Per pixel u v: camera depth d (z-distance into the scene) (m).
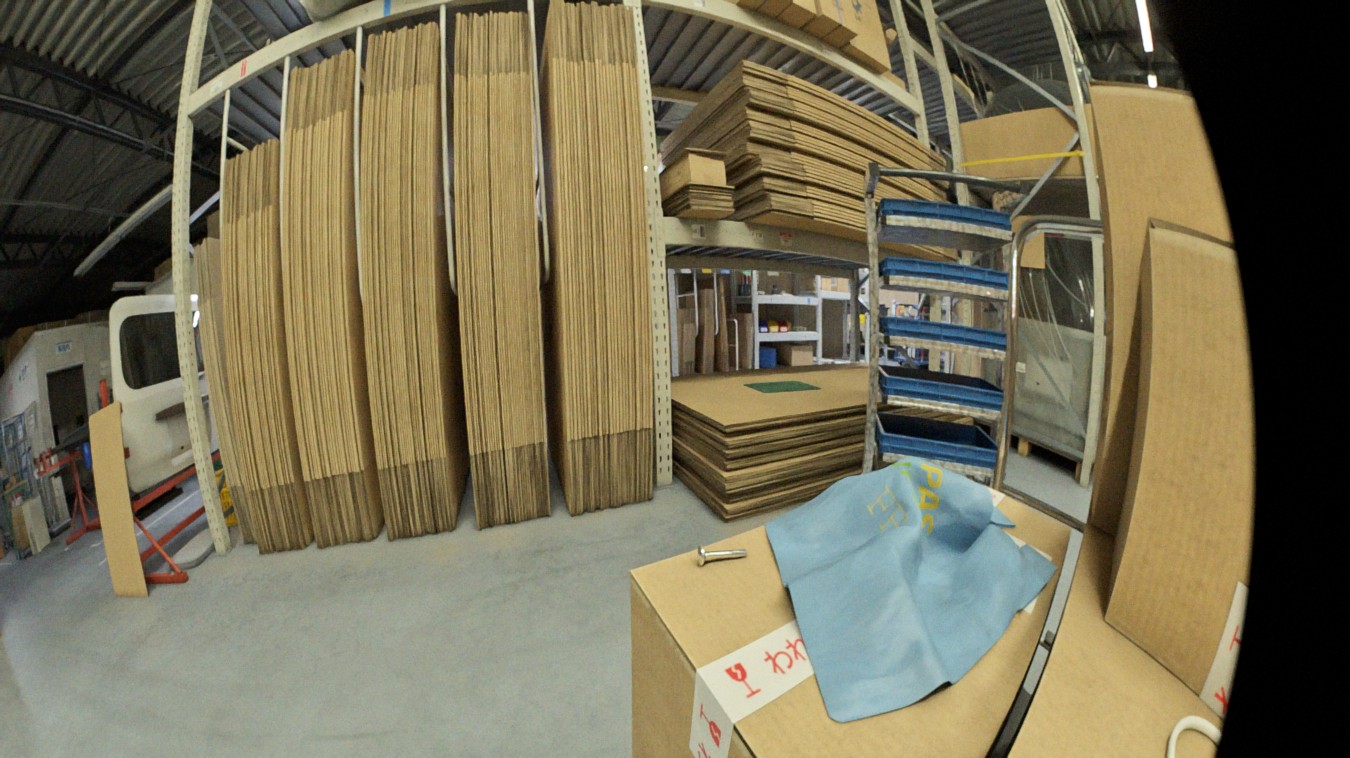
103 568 1.427
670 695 0.315
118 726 0.549
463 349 1.648
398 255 1.538
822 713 0.202
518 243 1.612
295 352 1.546
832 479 1.717
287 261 1.428
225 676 0.912
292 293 1.483
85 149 1.337
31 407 1.710
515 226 1.583
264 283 1.449
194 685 0.837
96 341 3.137
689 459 1.938
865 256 2.008
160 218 3.847
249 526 1.820
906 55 1.738
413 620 1.254
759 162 1.550
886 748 0.162
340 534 1.769
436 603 1.340
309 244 1.452
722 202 1.645
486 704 0.933
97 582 1.254
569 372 1.730
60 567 1.309
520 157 1.531
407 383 1.664
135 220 2.144
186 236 1.335
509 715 0.900
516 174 1.542
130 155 2.217
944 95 1.606
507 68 1.415
